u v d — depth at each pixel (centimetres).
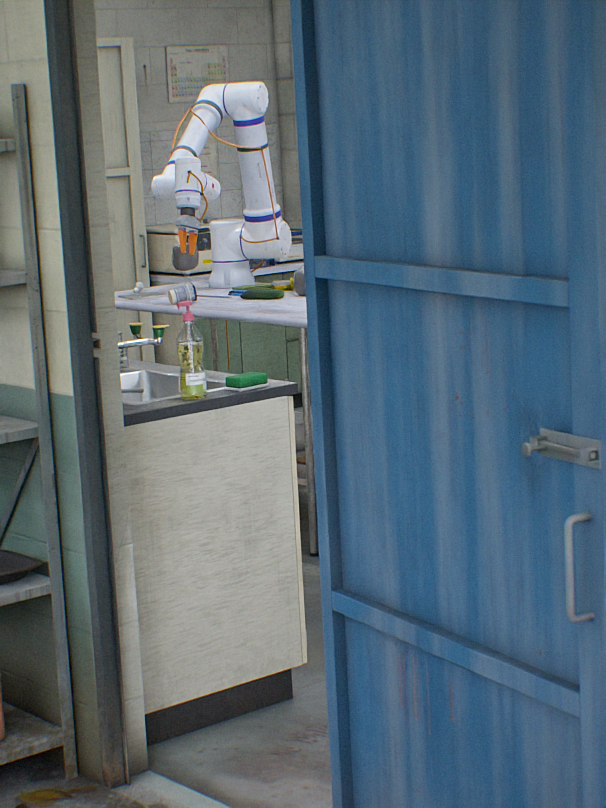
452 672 314.4
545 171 272.2
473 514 302.0
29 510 447.8
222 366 922.6
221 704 480.0
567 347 273.1
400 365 316.3
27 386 439.2
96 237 422.8
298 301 683.2
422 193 302.8
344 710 349.2
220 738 468.3
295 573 492.5
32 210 422.2
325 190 331.4
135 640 441.9
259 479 480.9
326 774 439.3
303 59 326.8
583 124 258.3
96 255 423.3
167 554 463.3
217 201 973.8
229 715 482.2
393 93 306.7
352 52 316.7
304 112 328.9
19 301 436.0
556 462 279.4
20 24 416.4
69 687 442.5
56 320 423.8
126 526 436.7
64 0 406.8
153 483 458.1
